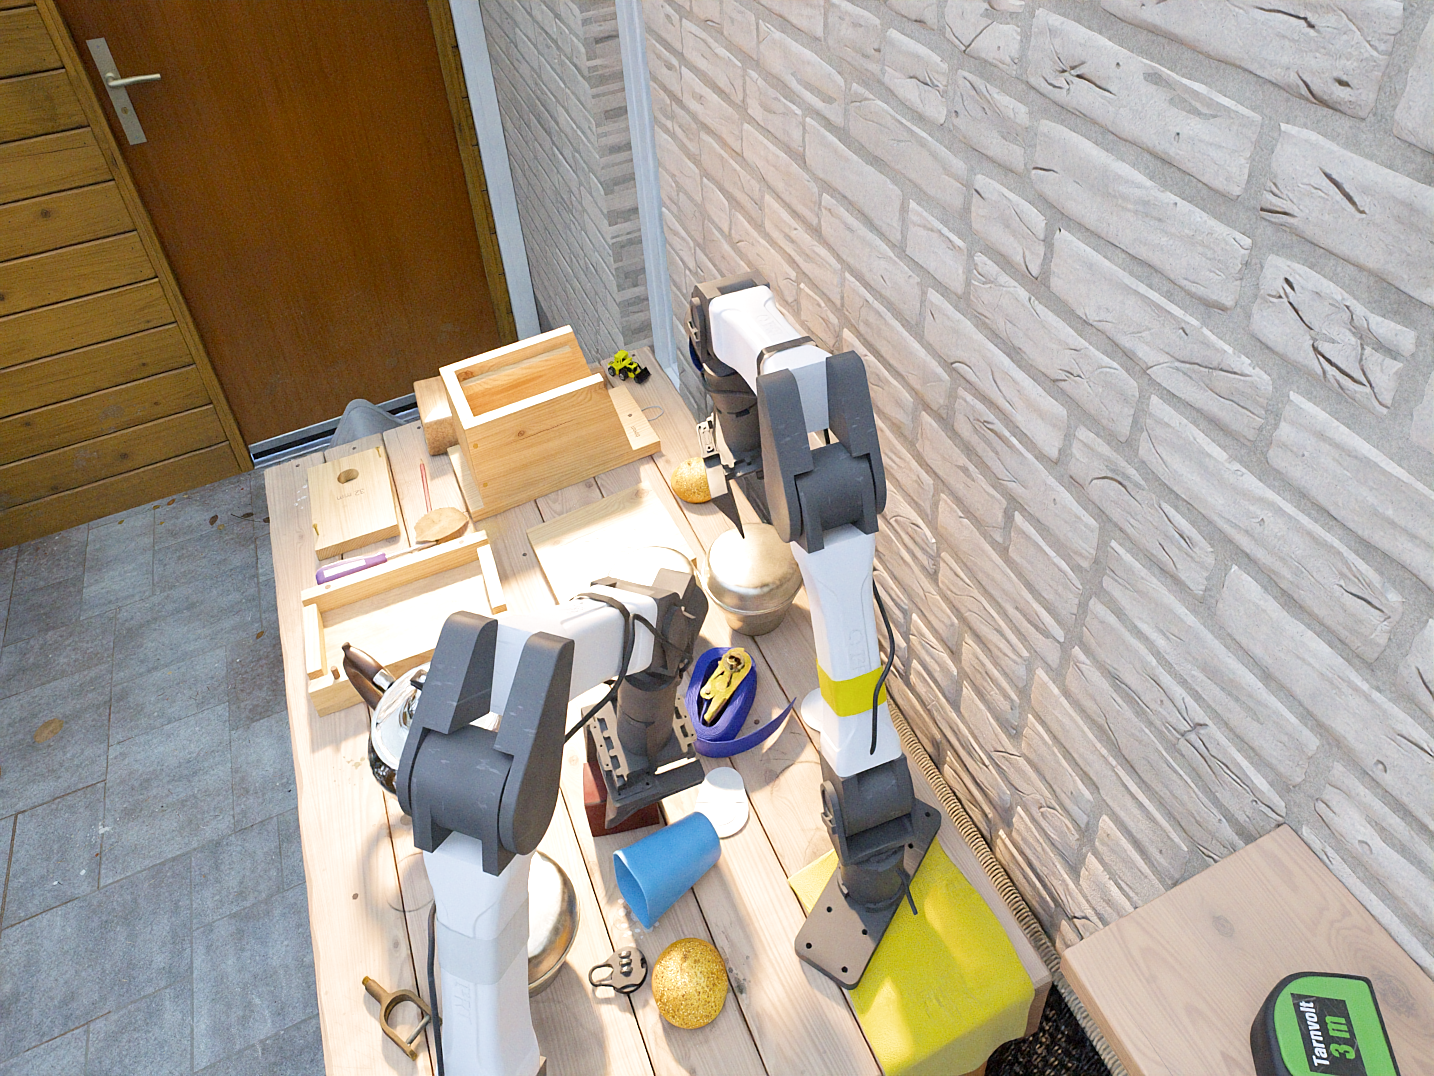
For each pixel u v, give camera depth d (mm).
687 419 1553
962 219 867
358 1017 934
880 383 1099
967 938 948
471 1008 681
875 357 1099
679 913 987
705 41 1301
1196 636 727
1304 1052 549
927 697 1215
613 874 1021
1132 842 885
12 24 2428
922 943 948
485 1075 697
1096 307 731
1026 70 736
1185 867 821
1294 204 555
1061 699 927
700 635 1241
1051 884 1044
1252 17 548
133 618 2833
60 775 2466
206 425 3141
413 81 2901
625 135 2003
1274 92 550
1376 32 487
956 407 961
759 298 945
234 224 2902
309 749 1155
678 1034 905
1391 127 496
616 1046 901
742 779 1092
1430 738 570
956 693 1140
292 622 1301
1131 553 776
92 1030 2016
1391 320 523
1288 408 594
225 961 2099
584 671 732
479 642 657
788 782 1084
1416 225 495
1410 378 522
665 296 2159
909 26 861
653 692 897
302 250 3020
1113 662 832
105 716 2588
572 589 1283
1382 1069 541
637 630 809
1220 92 583
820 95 1050
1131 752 845
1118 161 672
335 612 1290
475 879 643
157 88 2648
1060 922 1054
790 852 1026
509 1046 707
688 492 1397
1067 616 876
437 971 960
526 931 704
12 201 2623
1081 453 798
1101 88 667
